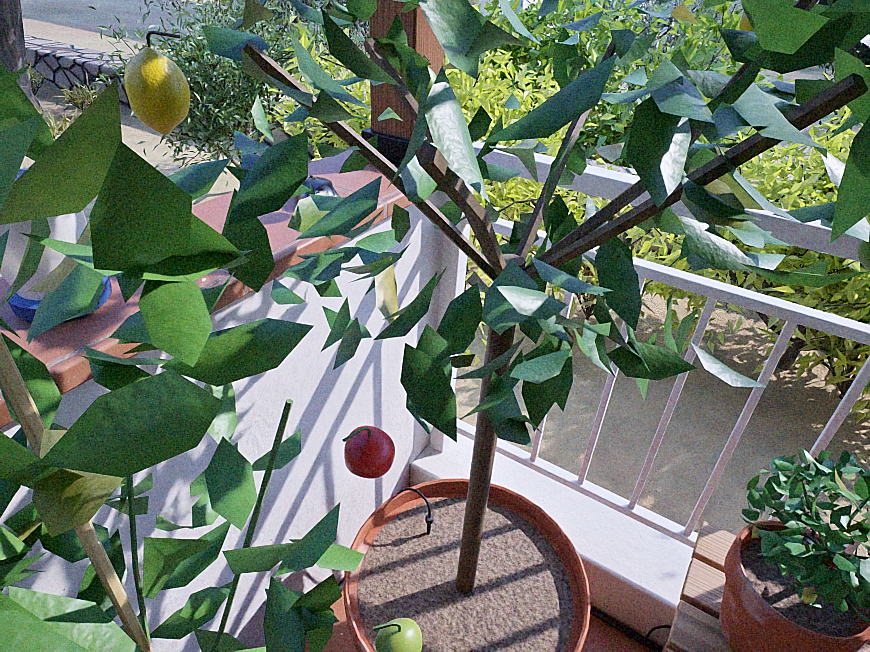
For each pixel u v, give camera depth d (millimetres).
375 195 343
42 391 355
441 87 349
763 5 245
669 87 322
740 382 442
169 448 181
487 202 2137
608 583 1225
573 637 917
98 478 199
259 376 820
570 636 918
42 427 305
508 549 1043
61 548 461
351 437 400
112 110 172
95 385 599
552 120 306
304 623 429
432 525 1079
